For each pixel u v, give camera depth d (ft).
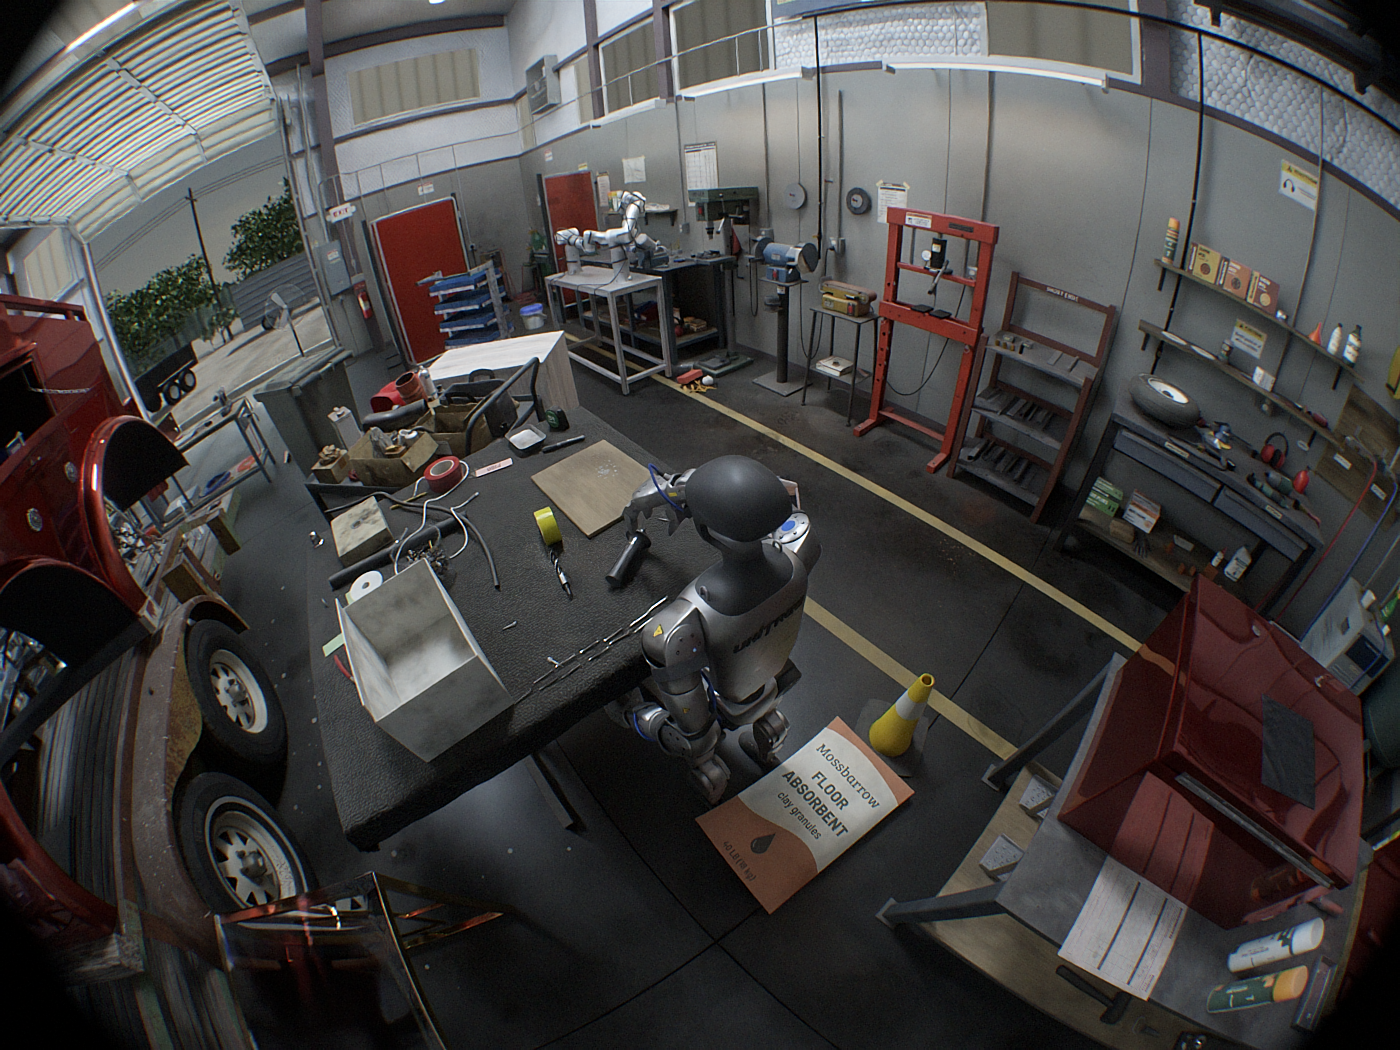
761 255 10.401
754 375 12.686
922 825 3.927
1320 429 2.610
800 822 3.857
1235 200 2.858
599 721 5.286
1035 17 3.732
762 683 2.741
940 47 5.449
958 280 7.064
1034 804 3.267
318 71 9.648
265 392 7.414
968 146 6.227
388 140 14.921
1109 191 4.684
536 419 9.132
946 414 9.701
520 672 2.614
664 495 2.750
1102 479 6.550
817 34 6.673
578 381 13.193
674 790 4.570
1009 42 4.443
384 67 12.396
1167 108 2.970
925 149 6.904
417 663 2.621
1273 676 1.109
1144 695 1.758
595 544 3.486
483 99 16.751
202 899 1.188
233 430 14.818
